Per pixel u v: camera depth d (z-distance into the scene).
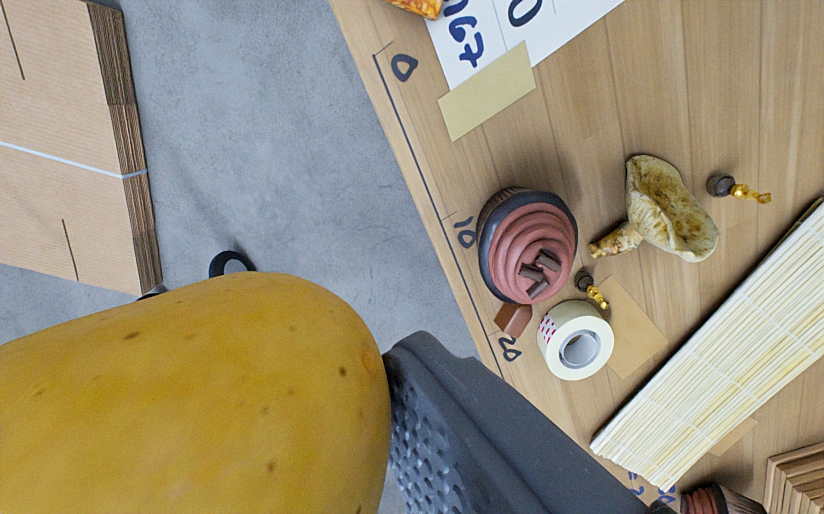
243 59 0.956
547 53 0.166
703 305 0.229
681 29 0.162
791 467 0.285
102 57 0.875
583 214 0.202
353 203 1.133
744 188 0.174
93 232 1.077
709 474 0.306
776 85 0.172
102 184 1.009
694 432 0.268
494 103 0.176
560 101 0.176
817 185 0.193
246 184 1.110
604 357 0.224
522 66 0.169
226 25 0.921
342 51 0.944
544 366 0.254
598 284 0.223
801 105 0.175
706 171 0.190
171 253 1.222
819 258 0.202
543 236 0.151
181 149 1.064
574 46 0.165
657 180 0.183
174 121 1.029
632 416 0.260
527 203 0.160
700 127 0.181
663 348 0.245
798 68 0.168
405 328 1.354
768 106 0.176
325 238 1.189
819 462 0.277
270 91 0.990
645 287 0.223
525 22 0.161
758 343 0.232
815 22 0.160
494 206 0.178
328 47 0.941
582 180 0.193
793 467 0.282
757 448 0.290
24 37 0.846
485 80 0.171
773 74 0.170
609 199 0.198
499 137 0.184
